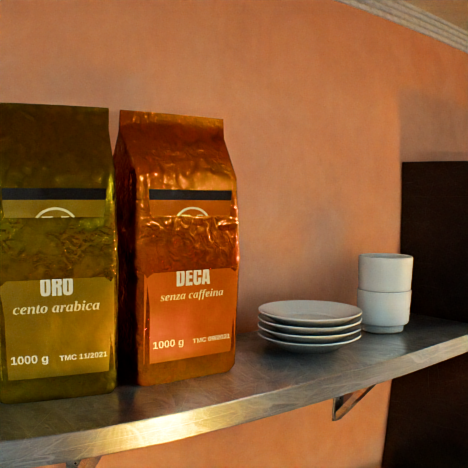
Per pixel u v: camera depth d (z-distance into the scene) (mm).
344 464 1066
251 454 925
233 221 678
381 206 1072
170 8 792
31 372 548
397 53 1087
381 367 725
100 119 614
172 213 632
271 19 898
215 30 838
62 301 561
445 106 1192
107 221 584
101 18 734
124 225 630
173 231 632
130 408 557
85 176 572
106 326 587
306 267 967
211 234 660
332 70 981
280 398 625
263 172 904
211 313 665
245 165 883
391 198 1089
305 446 997
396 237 1104
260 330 824
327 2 970
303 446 994
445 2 1016
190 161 659
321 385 661
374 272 869
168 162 640
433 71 1163
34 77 688
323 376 669
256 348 801
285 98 922
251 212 894
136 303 616
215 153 688
